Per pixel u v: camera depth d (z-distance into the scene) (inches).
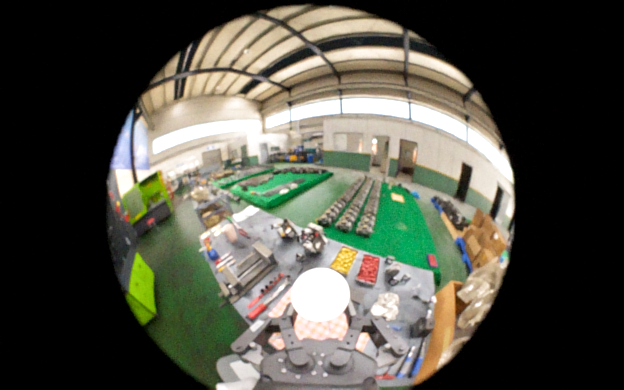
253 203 105.69
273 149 393.97
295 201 105.82
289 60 155.41
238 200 111.14
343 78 226.85
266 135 366.36
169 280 24.44
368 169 216.80
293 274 23.58
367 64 135.18
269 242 32.42
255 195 107.70
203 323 17.06
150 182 52.93
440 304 9.92
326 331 12.57
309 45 83.48
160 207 69.15
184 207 108.63
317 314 3.27
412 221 62.06
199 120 237.21
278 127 473.53
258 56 108.43
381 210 76.54
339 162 246.00
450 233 49.84
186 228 67.92
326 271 4.65
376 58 93.80
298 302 3.71
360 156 213.96
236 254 27.56
